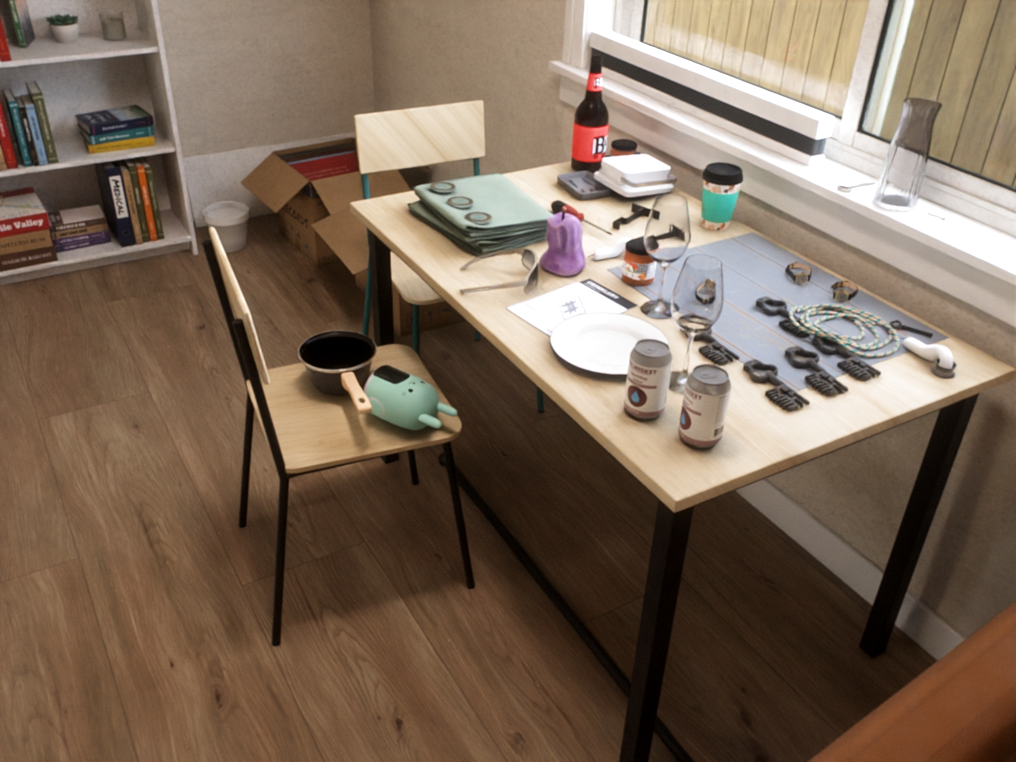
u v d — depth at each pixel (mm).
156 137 3484
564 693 1972
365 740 1867
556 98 2820
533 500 2476
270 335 3142
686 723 1919
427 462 2598
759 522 2430
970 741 1209
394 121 2590
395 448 1920
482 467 2586
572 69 2658
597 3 2582
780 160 2090
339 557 2285
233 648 2049
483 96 3198
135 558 2268
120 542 2312
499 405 2836
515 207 2101
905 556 1911
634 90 2505
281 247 3700
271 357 3029
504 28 2975
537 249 2030
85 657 2020
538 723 1910
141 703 1927
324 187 3386
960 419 1724
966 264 1760
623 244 1990
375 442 1934
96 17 3329
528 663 2034
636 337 1715
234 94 3721
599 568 2276
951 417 1730
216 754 1834
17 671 1987
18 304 3270
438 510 2434
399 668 2014
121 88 3482
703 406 1403
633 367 1468
